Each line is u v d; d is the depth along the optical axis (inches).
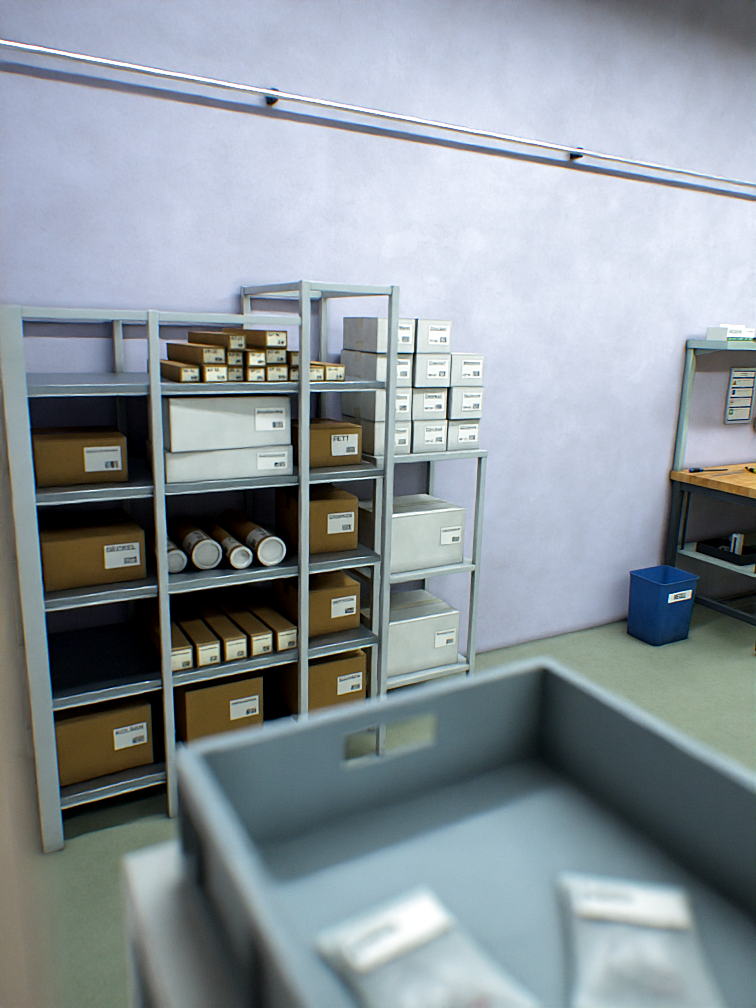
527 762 31.19
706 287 161.63
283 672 113.82
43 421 102.69
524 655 151.16
